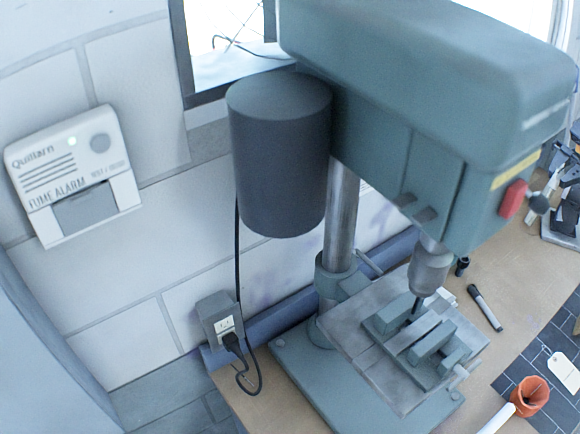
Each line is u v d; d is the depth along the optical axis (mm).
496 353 850
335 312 657
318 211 508
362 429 721
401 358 582
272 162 435
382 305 664
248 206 495
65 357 526
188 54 463
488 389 789
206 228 639
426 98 323
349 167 497
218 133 553
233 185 621
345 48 377
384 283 695
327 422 750
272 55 575
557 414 713
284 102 425
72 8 351
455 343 594
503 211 376
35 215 417
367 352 604
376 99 375
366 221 895
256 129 413
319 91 442
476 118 289
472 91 282
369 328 620
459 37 306
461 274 1002
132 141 484
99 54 399
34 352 443
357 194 608
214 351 765
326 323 643
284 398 801
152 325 693
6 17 307
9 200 423
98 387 659
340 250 676
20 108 376
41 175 398
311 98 431
